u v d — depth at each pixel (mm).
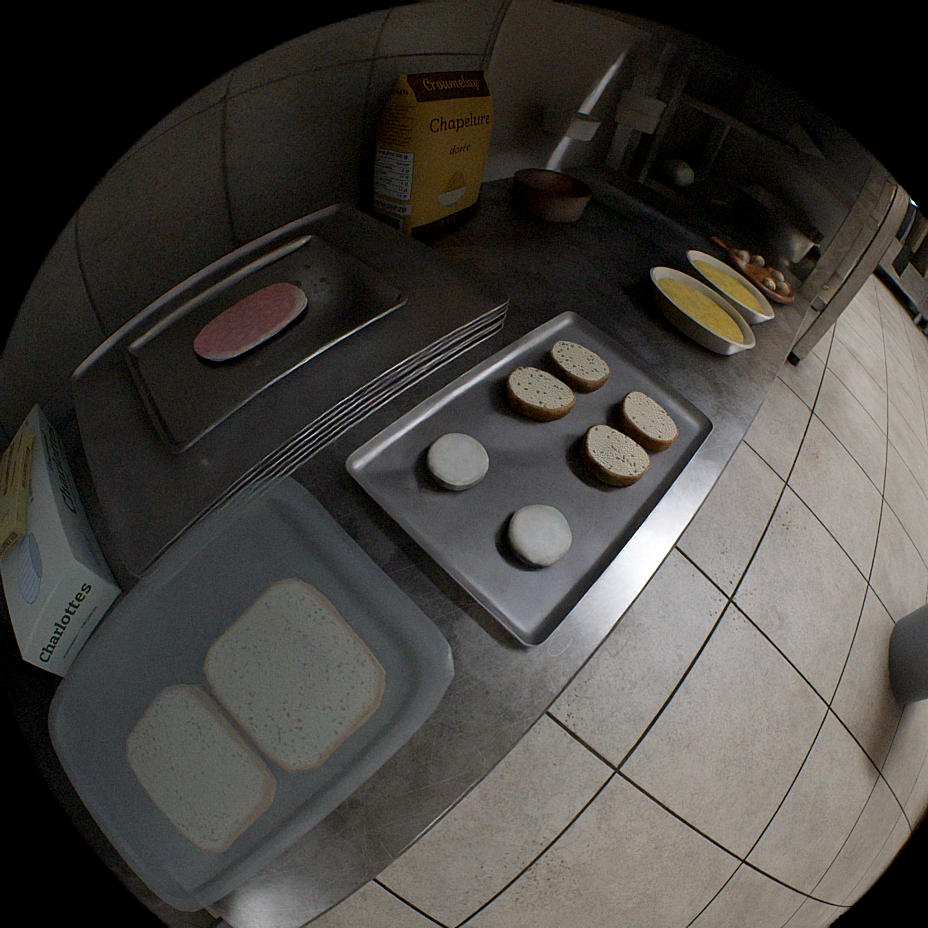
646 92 535
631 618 563
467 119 355
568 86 505
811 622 609
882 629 635
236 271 354
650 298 513
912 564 735
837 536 701
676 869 419
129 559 235
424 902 368
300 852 215
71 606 203
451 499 342
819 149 539
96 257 226
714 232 699
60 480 237
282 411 310
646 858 426
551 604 321
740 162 964
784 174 872
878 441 892
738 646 571
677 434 389
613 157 739
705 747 501
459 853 406
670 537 364
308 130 329
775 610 606
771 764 499
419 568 317
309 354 319
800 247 765
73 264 194
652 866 421
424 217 455
